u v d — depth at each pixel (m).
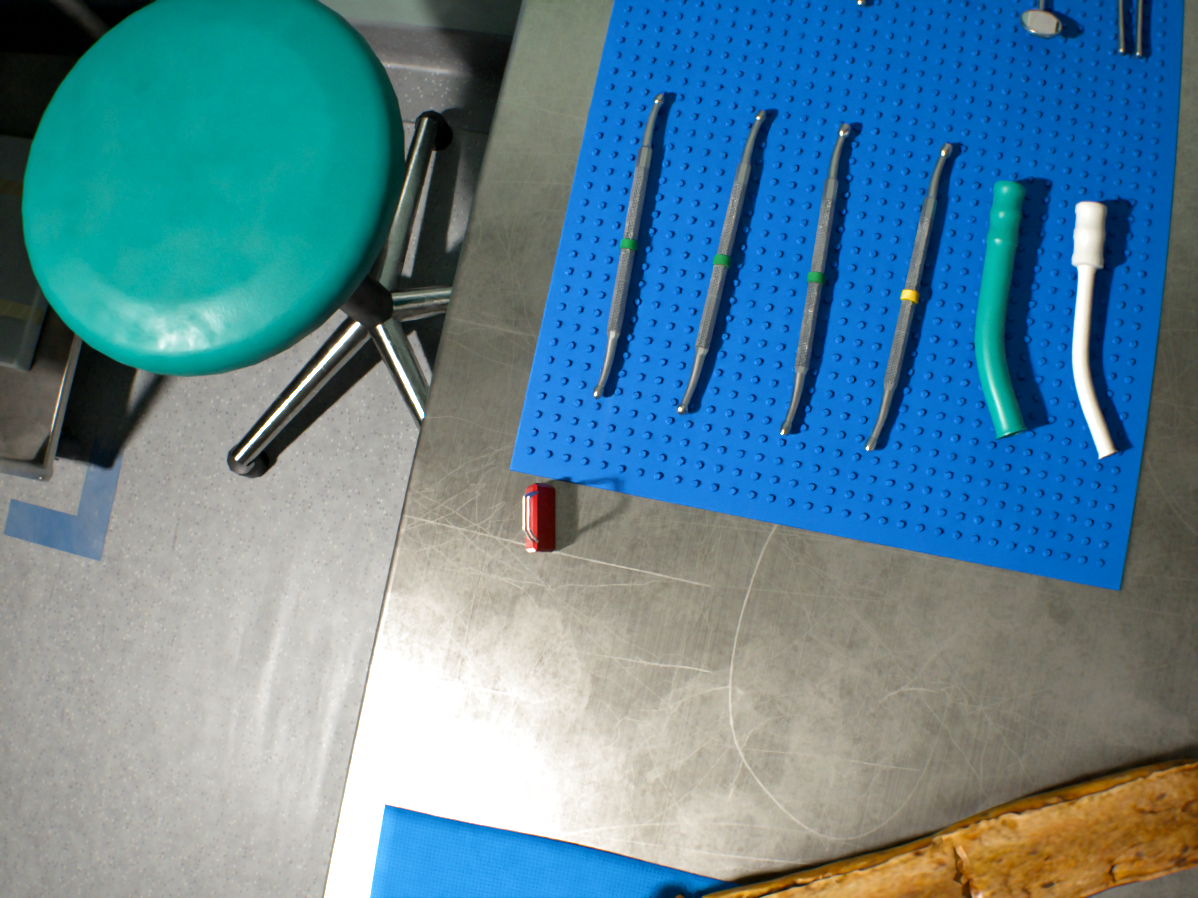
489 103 1.599
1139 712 0.563
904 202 0.606
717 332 0.610
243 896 1.517
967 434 0.588
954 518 0.585
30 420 1.480
